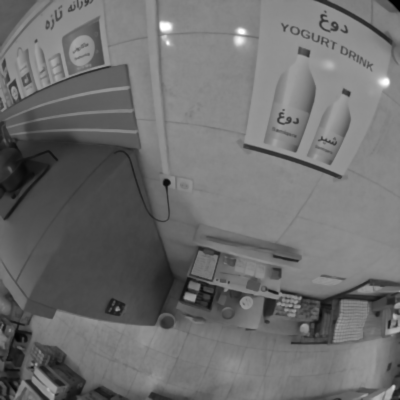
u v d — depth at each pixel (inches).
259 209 31.73
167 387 53.25
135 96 22.33
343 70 9.81
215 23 11.77
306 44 9.91
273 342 66.83
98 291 26.83
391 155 12.48
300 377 48.84
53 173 26.00
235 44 13.27
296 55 11.49
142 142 29.07
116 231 29.80
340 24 5.65
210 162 27.75
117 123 26.49
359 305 42.00
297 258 33.24
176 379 56.68
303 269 42.86
